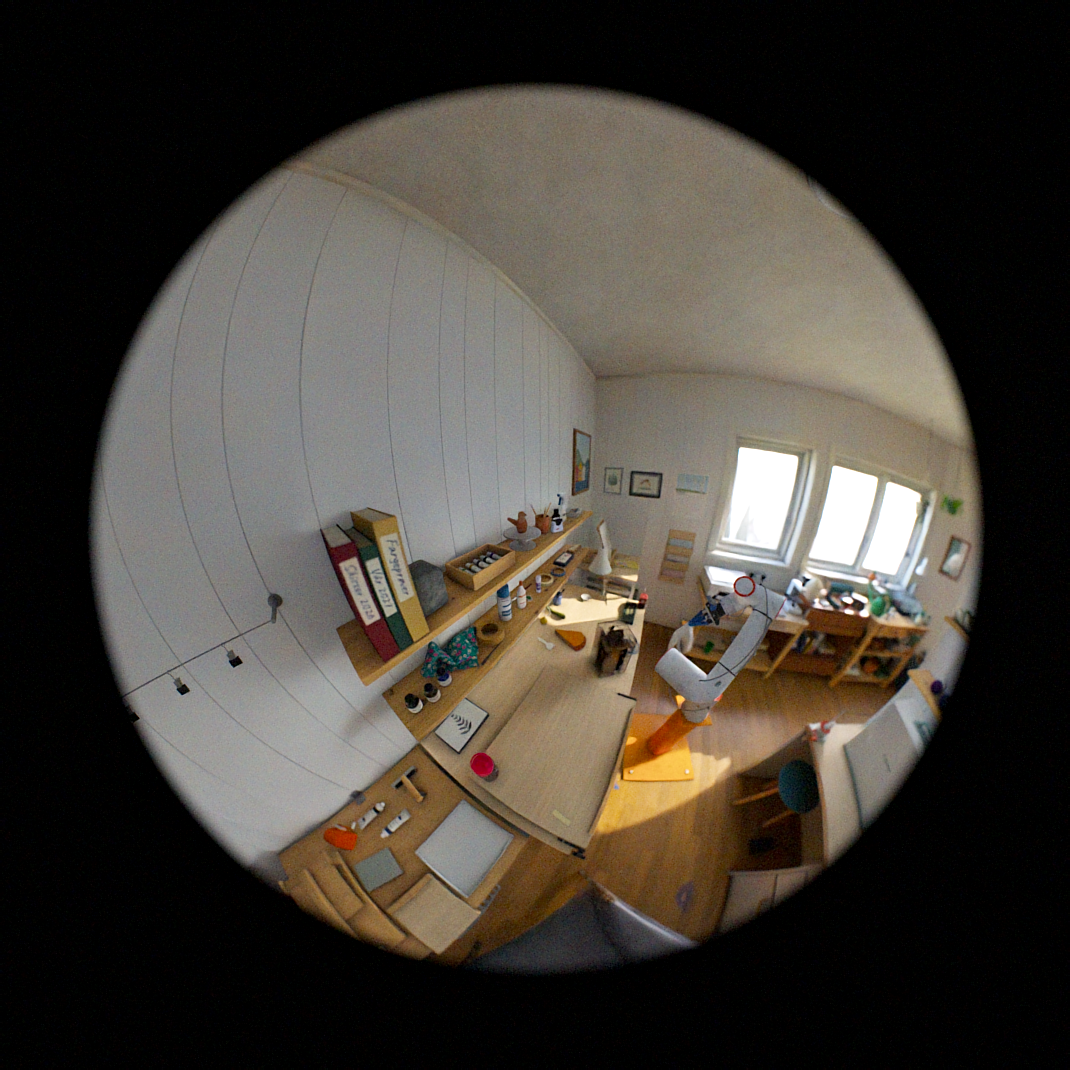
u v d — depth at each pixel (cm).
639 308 68.1
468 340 53.2
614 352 117.0
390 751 45.2
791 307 28.0
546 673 91.2
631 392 157.7
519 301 66.3
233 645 14.9
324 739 27.4
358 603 26.1
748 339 62.5
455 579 58.4
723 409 122.3
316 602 31.9
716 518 149.5
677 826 39.8
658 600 200.3
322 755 25.2
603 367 143.3
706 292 44.9
